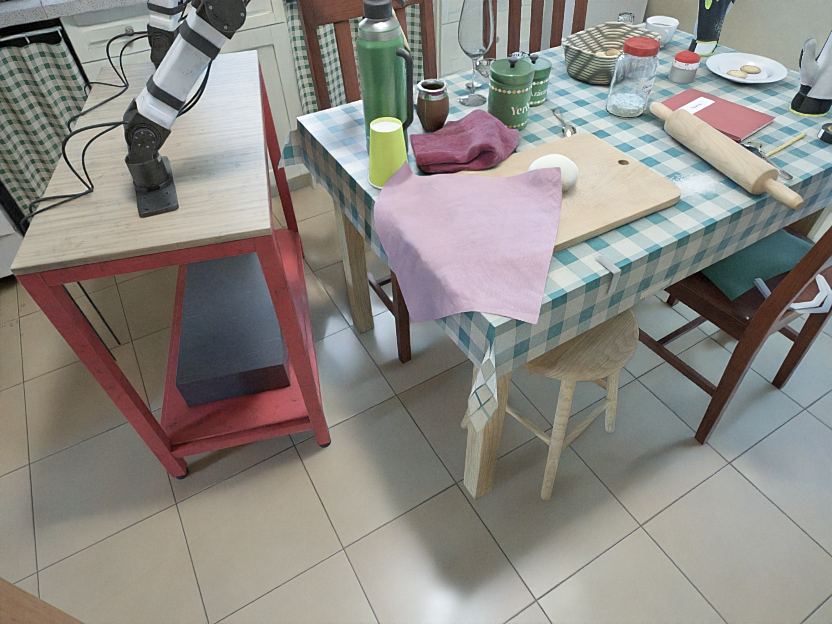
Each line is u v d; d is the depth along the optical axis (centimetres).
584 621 116.9
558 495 137.1
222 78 138.9
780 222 108.7
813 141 111.8
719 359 166.5
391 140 97.1
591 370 107.7
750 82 131.3
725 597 119.5
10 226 181.6
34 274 88.7
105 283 199.2
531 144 114.1
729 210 95.8
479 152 102.0
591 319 91.0
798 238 133.2
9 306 191.9
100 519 135.9
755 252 128.8
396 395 160.5
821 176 105.0
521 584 122.5
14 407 161.0
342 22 134.5
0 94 161.0
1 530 134.6
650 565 124.6
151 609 120.9
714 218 94.2
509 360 84.5
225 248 94.1
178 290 175.0
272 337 144.1
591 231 89.9
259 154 110.8
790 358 150.7
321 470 143.8
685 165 106.6
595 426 151.0
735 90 129.7
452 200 96.9
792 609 117.5
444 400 158.5
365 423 153.7
